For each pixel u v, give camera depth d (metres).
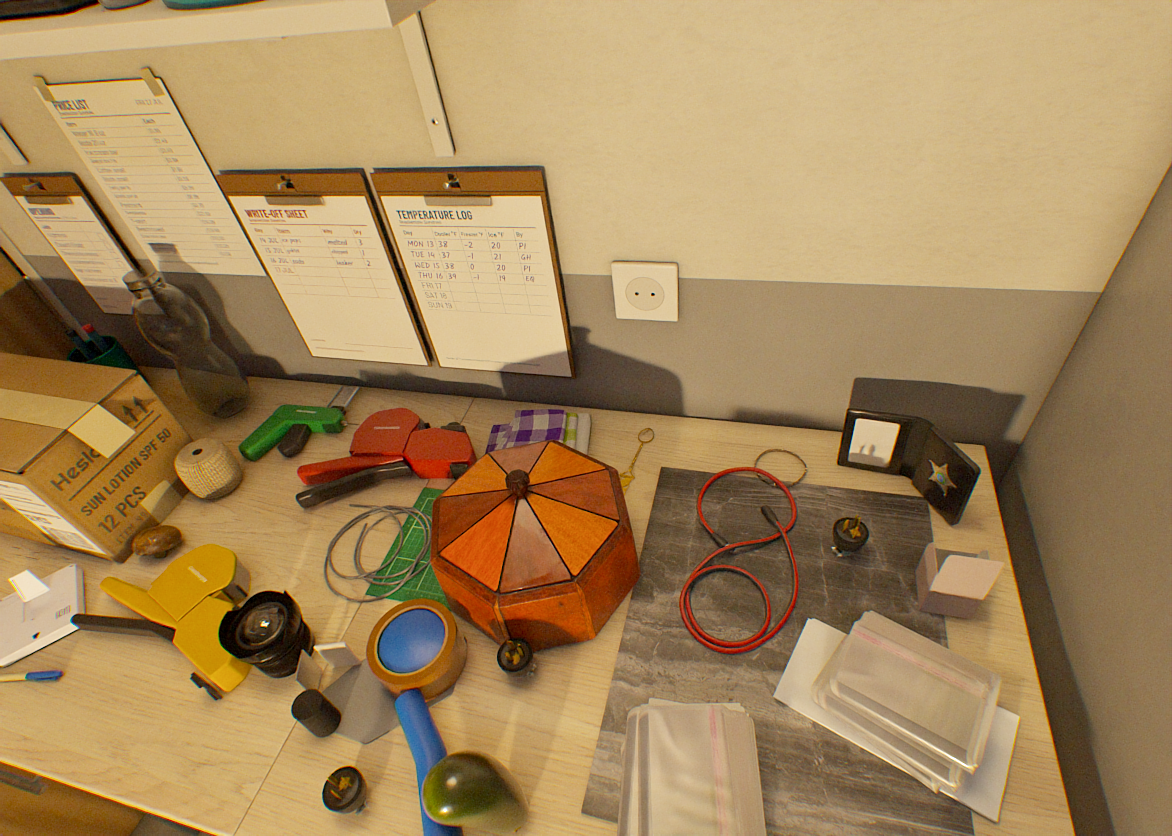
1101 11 0.510
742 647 0.678
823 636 0.679
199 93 0.779
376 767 0.646
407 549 0.836
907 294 0.724
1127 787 0.539
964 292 0.705
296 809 0.627
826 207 0.678
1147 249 0.590
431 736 0.622
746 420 0.928
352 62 0.701
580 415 0.954
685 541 0.789
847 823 0.559
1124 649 0.563
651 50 0.614
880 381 0.818
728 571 0.752
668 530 0.804
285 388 1.126
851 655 0.610
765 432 0.907
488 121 0.708
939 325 0.741
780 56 0.590
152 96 0.793
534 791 0.612
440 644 0.680
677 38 0.601
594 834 0.580
